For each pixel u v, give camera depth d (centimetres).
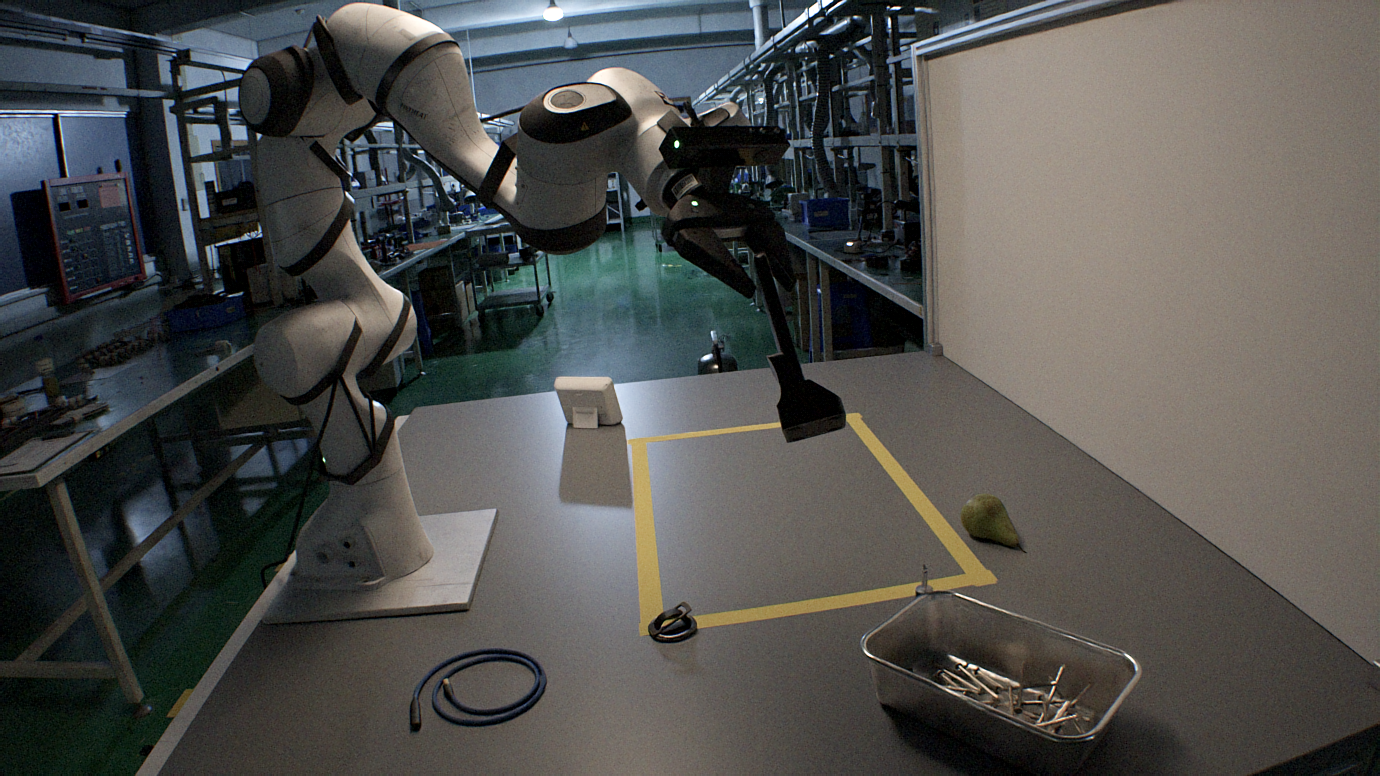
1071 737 60.4
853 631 91.4
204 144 779.8
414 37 81.5
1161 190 101.7
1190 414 101.7
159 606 258.8
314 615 101.0
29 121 499.6
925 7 316.8
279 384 95.5
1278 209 79.3
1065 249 131.6
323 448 105.5
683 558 112.2
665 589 104.5
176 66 351.9
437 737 78.3
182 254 695.8
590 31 1219.8
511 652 92.3
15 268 488.2
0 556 303.0
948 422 153.3
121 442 464.2
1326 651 72.9
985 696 77.2
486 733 78.8
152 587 273.0
